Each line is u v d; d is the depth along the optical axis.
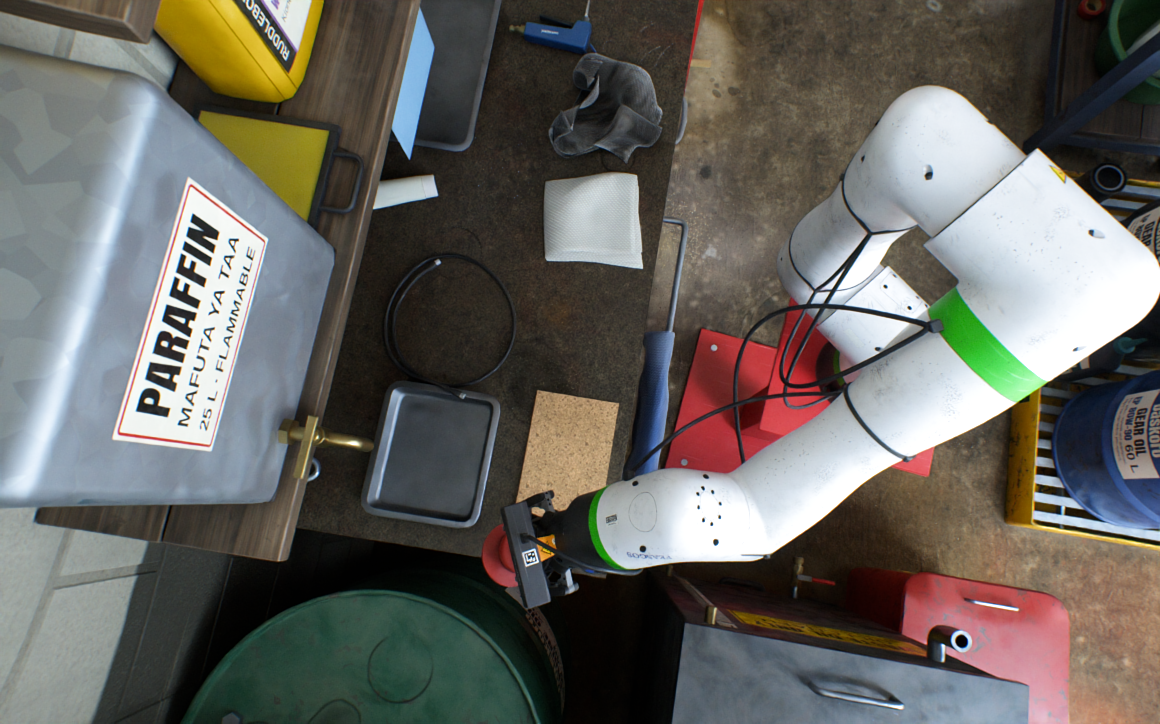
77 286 0.462
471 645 1.136
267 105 0.873
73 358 0.461
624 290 1.226
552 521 0.917
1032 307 0.640
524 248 1.240
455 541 1.149
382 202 1.217
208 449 0.628
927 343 0.700
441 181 1.262
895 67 2.272
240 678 1.127
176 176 0.528
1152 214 1.732
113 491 0.519
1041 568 1.994
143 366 0.525
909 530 2.012
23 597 0.796
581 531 0.845
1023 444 1.983
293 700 1.121
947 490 2.033
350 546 1.815
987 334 0.662
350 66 0.883
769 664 1.066
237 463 0.682
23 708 0.836
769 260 2.157
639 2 1.326
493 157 1.270
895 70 2.270
